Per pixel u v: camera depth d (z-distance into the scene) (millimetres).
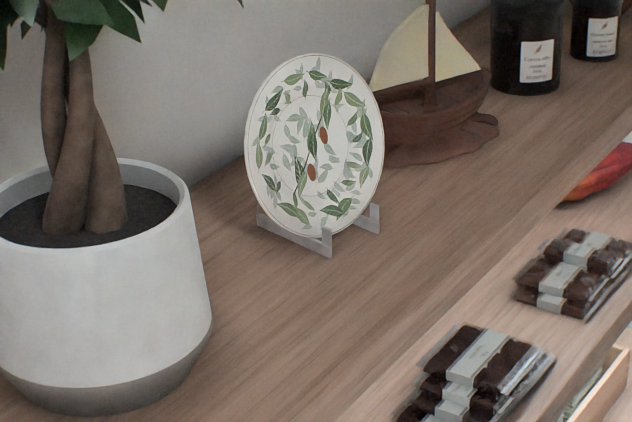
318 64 1114
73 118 849
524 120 1380
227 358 968
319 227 1123
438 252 1111
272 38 1324
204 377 945
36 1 744
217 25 1236
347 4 1440
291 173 1110
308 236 1112
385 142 1291
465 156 1297
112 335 857
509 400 1358
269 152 1090
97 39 1090
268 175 1085
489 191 1219
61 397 877
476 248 1116
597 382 1927
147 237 848
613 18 1520
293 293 1055
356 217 1152
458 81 1353
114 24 813
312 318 1017
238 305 1040
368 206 1199
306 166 1122
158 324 873
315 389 925
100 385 869
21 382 883
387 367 1008
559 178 1256
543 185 1228
